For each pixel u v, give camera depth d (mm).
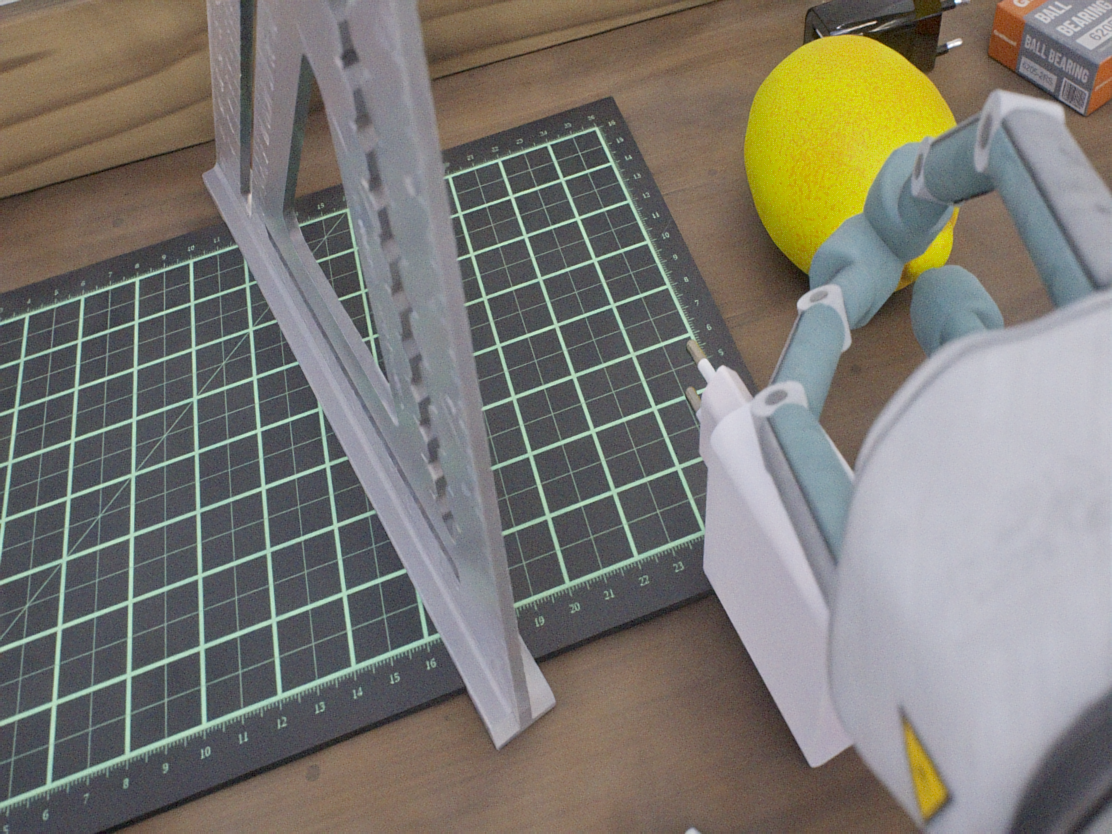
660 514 351
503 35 529
